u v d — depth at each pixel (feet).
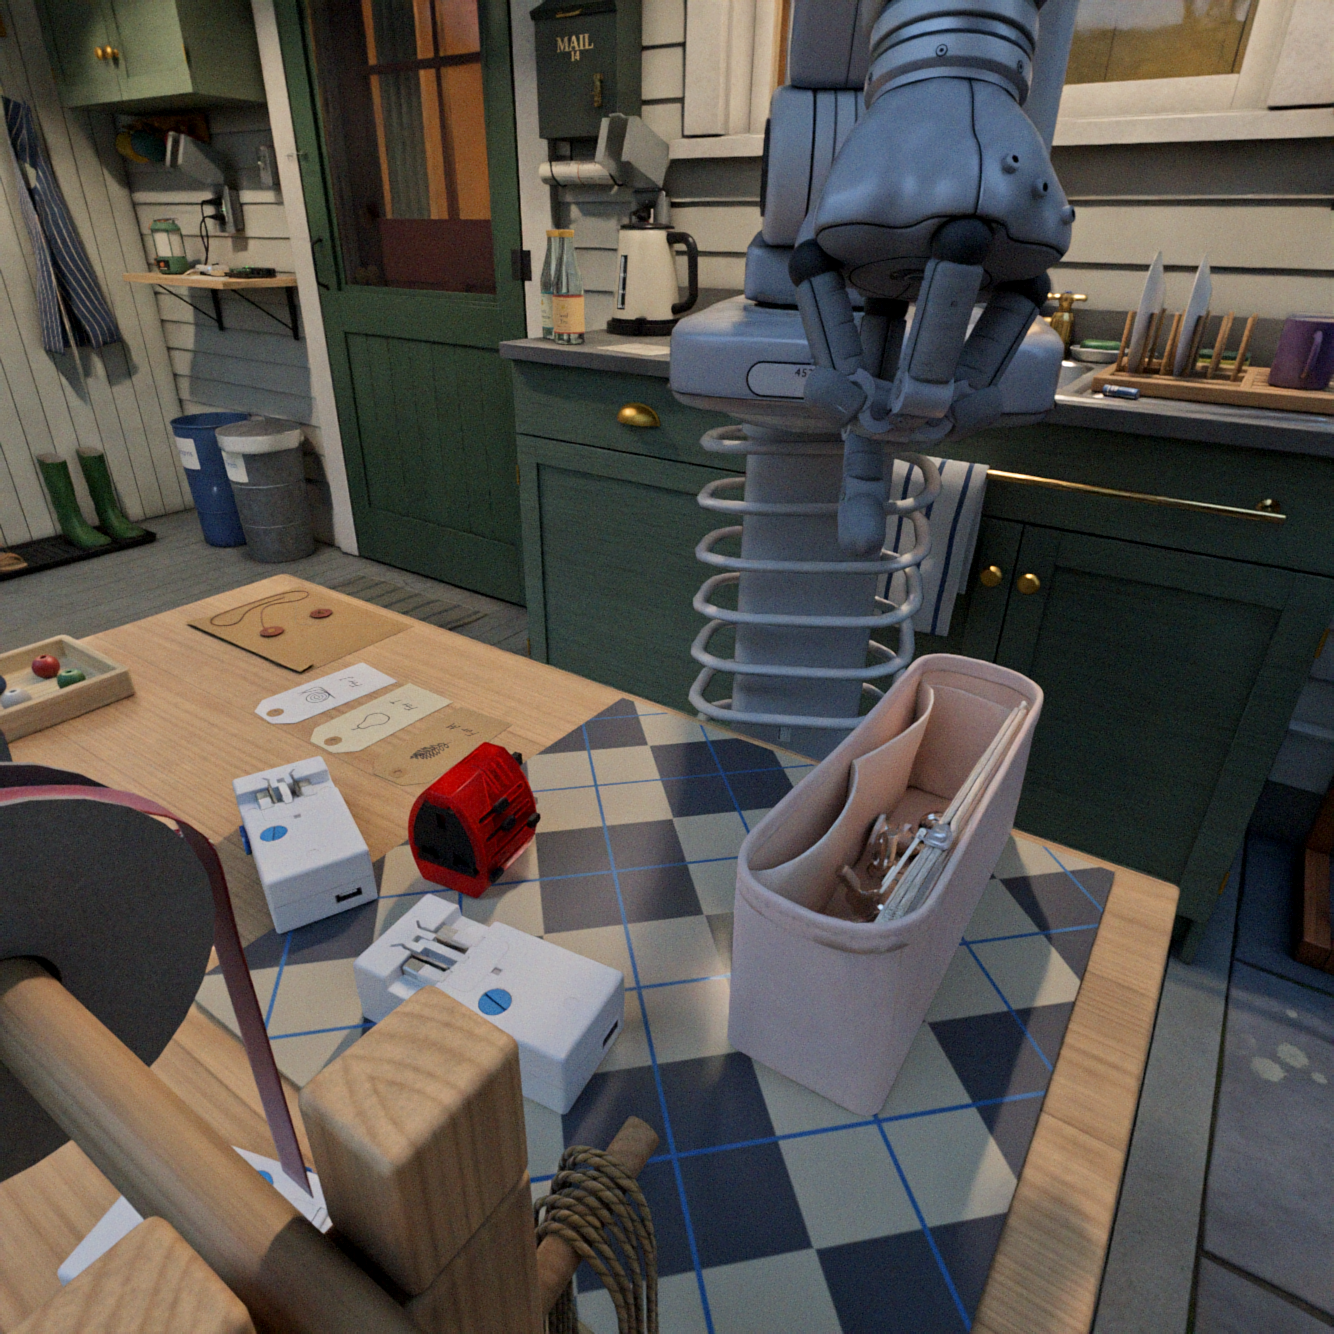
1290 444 3.585
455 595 9.513
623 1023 1.218
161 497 11.890
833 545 3.108
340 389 9.555
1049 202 0.973
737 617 3.176
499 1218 0.386
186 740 1.903
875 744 1.461
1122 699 4.464
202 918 0.555
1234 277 4.908
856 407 1.088
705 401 2.289
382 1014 1.206
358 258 9.402
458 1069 0.346
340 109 8.787
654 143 6.546
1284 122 4.426
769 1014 1.116
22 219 9.770
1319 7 4.272
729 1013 1.183
